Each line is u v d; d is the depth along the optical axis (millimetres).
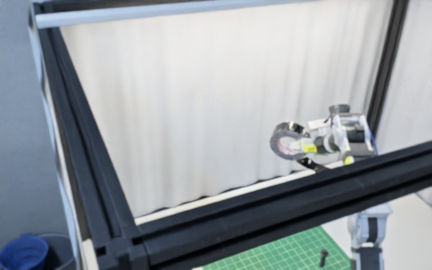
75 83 627
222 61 1319
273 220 402
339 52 1522
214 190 1570
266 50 1377
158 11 924
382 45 1606
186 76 1298
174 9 938
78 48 1113
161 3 1110
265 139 1584
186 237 368
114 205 401
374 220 989
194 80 1313
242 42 1328
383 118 1734
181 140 1406
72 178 1238
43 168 2039
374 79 1680
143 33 1173
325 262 1324
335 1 1399
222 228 379
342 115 1163
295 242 1392
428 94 1488
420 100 1530
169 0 1106
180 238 367
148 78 1246
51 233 2095
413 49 1518
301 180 443
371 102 1695
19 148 1937
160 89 1281
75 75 652
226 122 1452
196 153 1459
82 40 1109
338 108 1205
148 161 1389
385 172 460
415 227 1475
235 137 1511
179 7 944
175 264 374
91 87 1183
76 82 630
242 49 1341
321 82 1548
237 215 394
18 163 1969
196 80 1317
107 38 1140
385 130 1730
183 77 1296
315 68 1510
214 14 1233
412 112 1584
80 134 524
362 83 1654
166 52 1224
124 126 1286
